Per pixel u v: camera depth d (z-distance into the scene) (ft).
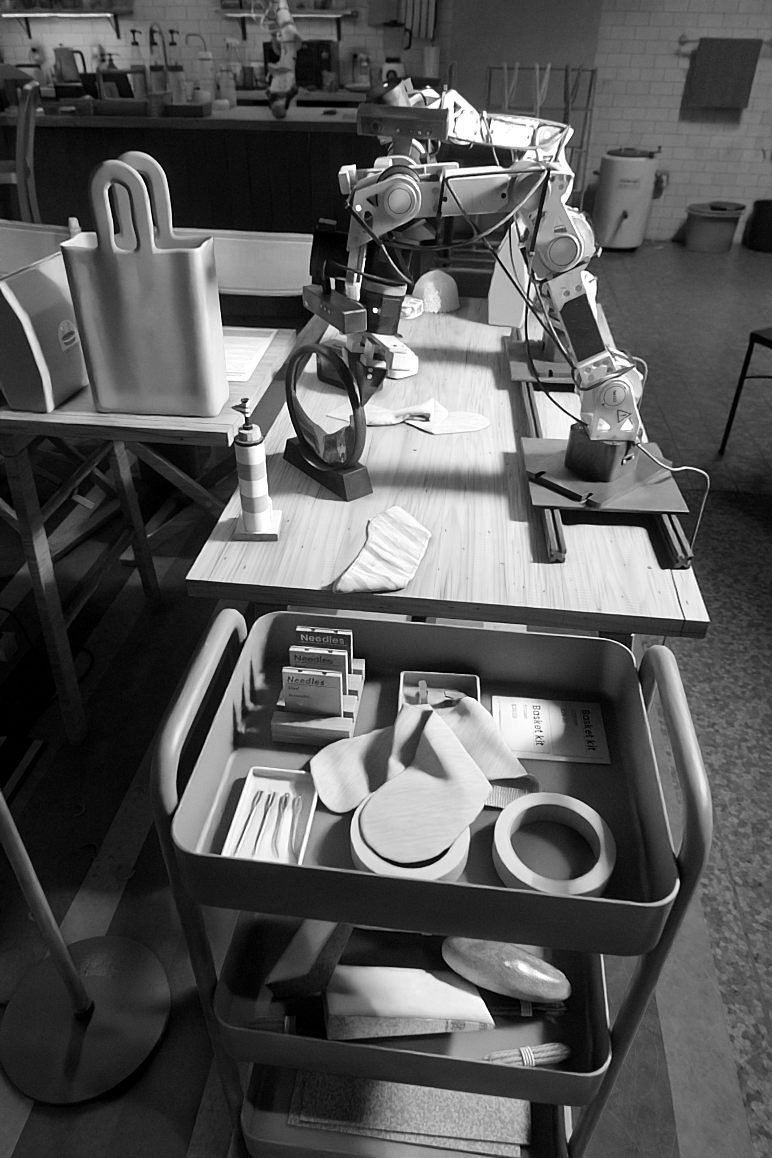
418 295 5.914
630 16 16.260
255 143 12.037
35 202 12.161
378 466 3.874
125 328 3.907
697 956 4.345
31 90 10.603
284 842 2.288
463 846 2.203
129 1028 3.926
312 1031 2.720
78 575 7.254
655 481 3.593
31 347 3.986
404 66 17.272
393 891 1.980
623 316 13.773
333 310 3.017
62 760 5.452
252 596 3.097
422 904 1.997
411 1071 2.552
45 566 4.906
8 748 5.487
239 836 2.303
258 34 17.255
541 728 2.673
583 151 16.676
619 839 2.322
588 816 2.289
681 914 2.077
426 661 2.862
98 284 3.798
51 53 17.945
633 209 16.992
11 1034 3.898
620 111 17.256
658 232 18.562
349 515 3.491
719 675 6.229
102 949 4.264
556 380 4.596
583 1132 2.931
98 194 3.552
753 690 6.092
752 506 8.413
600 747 2.606
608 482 3.517
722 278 15.931
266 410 6.869
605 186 16.975
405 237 3.022
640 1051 3.937
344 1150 3.252
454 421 4.296
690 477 8.923
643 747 2.384
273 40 12.994
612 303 14.402
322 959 2.687
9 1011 4.000
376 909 2.036
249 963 2.954
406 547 3.261
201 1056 3.900
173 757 2.091
